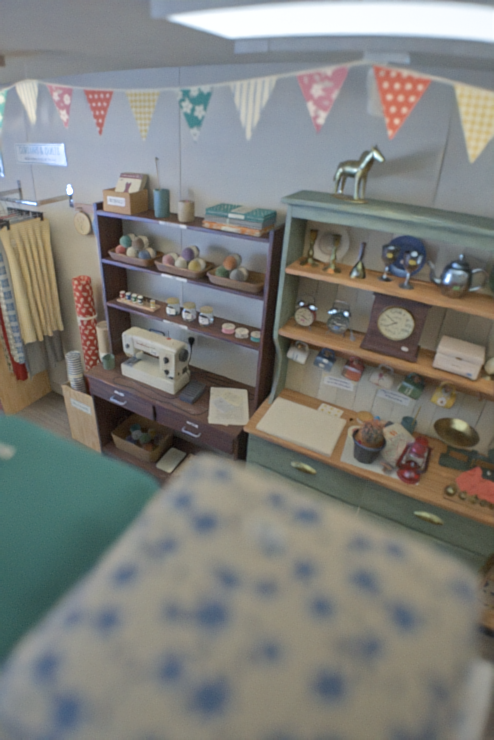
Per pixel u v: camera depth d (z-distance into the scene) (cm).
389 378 184.4
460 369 156.6
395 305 161.5
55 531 47.6
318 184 175.0
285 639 26.5
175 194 214.3
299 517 36.1
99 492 53.4
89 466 57.0
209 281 206.7
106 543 50.5
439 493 164.4
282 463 198.9
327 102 104.2
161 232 229.6
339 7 61.2
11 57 137.5
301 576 30.7
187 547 33.5
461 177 145.8
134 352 239.8
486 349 164.5
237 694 23.7
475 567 164.9
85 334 277.8
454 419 179.4
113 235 237.5
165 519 36.5
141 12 82.5
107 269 241.1
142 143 211.1
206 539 34.0
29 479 53.5
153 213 216.4
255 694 23.6
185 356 225.5
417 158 151.0
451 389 177.8
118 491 54.5
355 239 174.5
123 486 55.4
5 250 245.3
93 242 260.8
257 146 181.4
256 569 31.4
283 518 35.8
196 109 123.5
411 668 25.0
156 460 276.7
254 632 27.1
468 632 29.5
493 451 168.2
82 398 281.2
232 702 23.3
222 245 212.8
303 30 81.2
